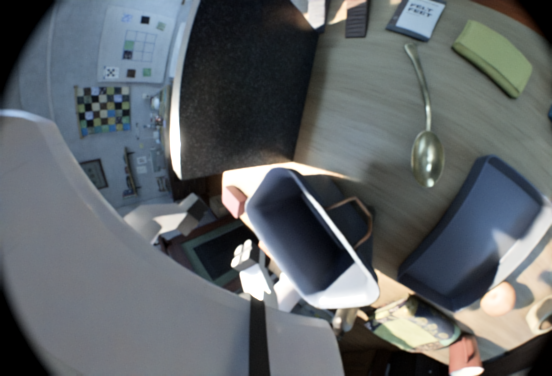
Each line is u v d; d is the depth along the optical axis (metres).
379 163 0.200
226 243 1.603
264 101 0.179
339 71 0.192
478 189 0.100
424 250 0.151
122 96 0.932
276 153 0.251
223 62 0.109
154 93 1.290
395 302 0.206
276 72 0.167
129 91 0.988
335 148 0.242
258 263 0.081
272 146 0.235
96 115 0.749
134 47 0.677
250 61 0.130
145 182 1.823
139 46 0.717
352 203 0.246
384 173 0.199
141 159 1.611
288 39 0.147
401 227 0.195
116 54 0.557
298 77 0.204
